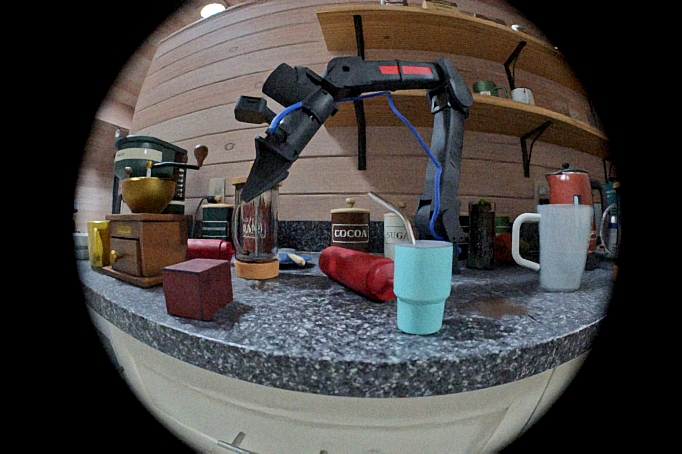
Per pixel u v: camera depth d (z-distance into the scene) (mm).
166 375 212
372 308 288
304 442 202
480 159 759
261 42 830
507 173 746
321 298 326
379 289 296
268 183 343
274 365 175
